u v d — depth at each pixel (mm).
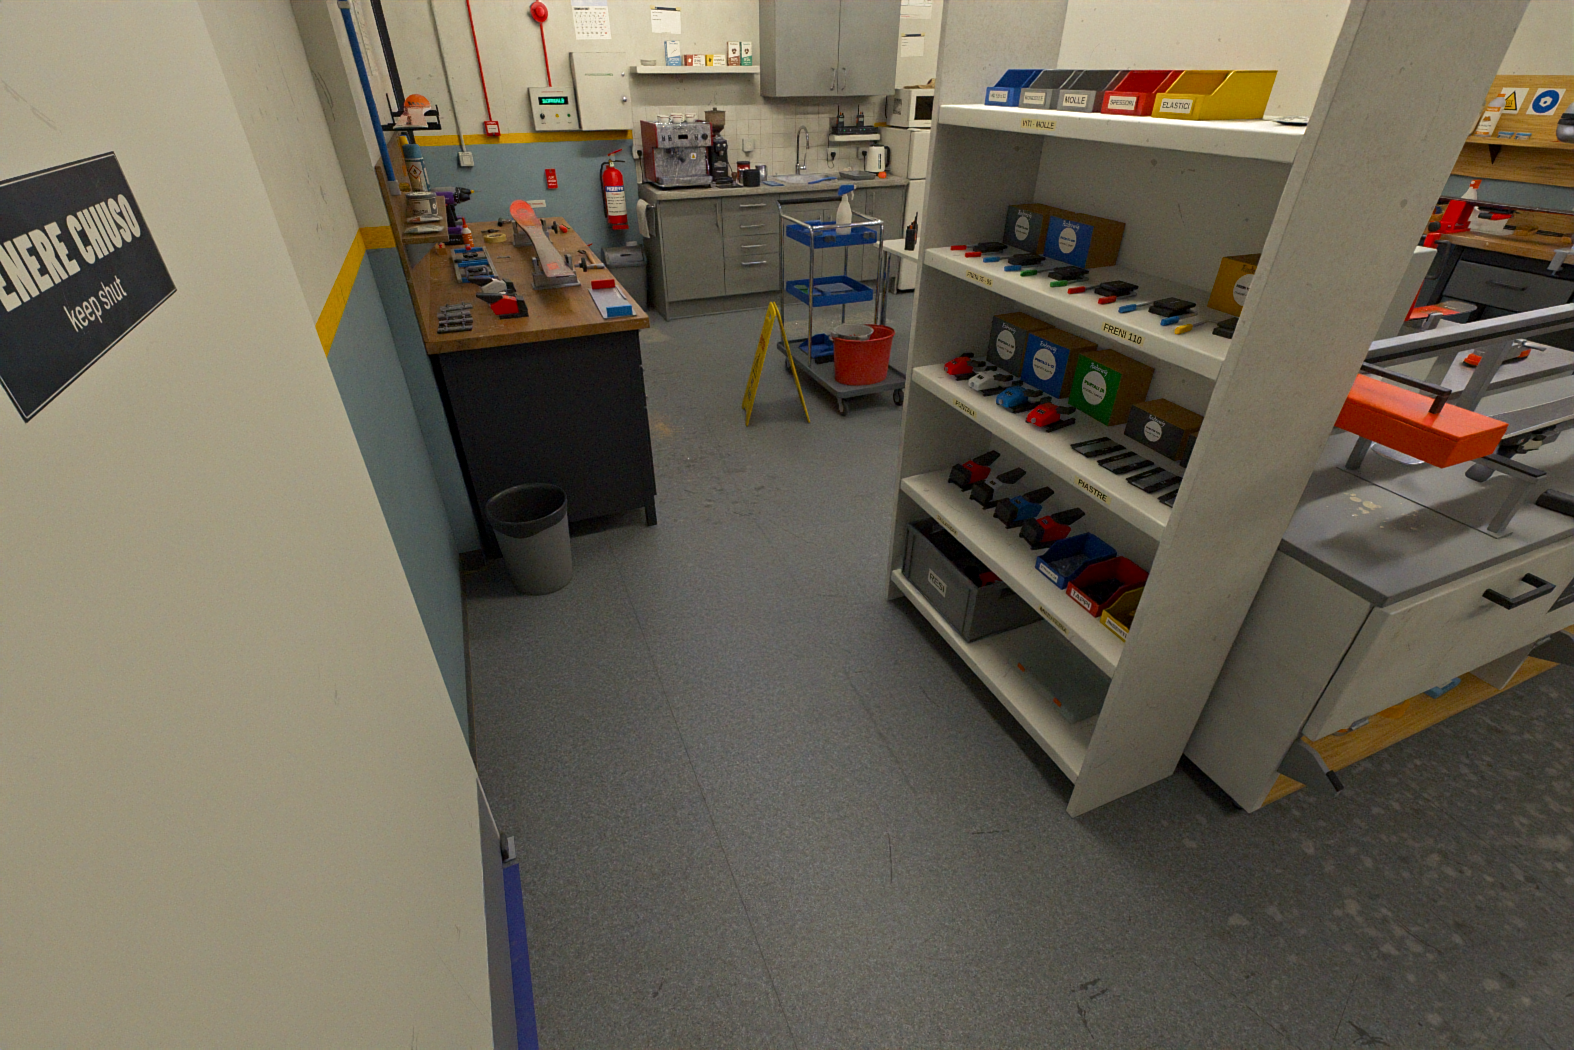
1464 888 1701
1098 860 1761
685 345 5006
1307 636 1565
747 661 2350
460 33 4577
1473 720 2138
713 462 3529
